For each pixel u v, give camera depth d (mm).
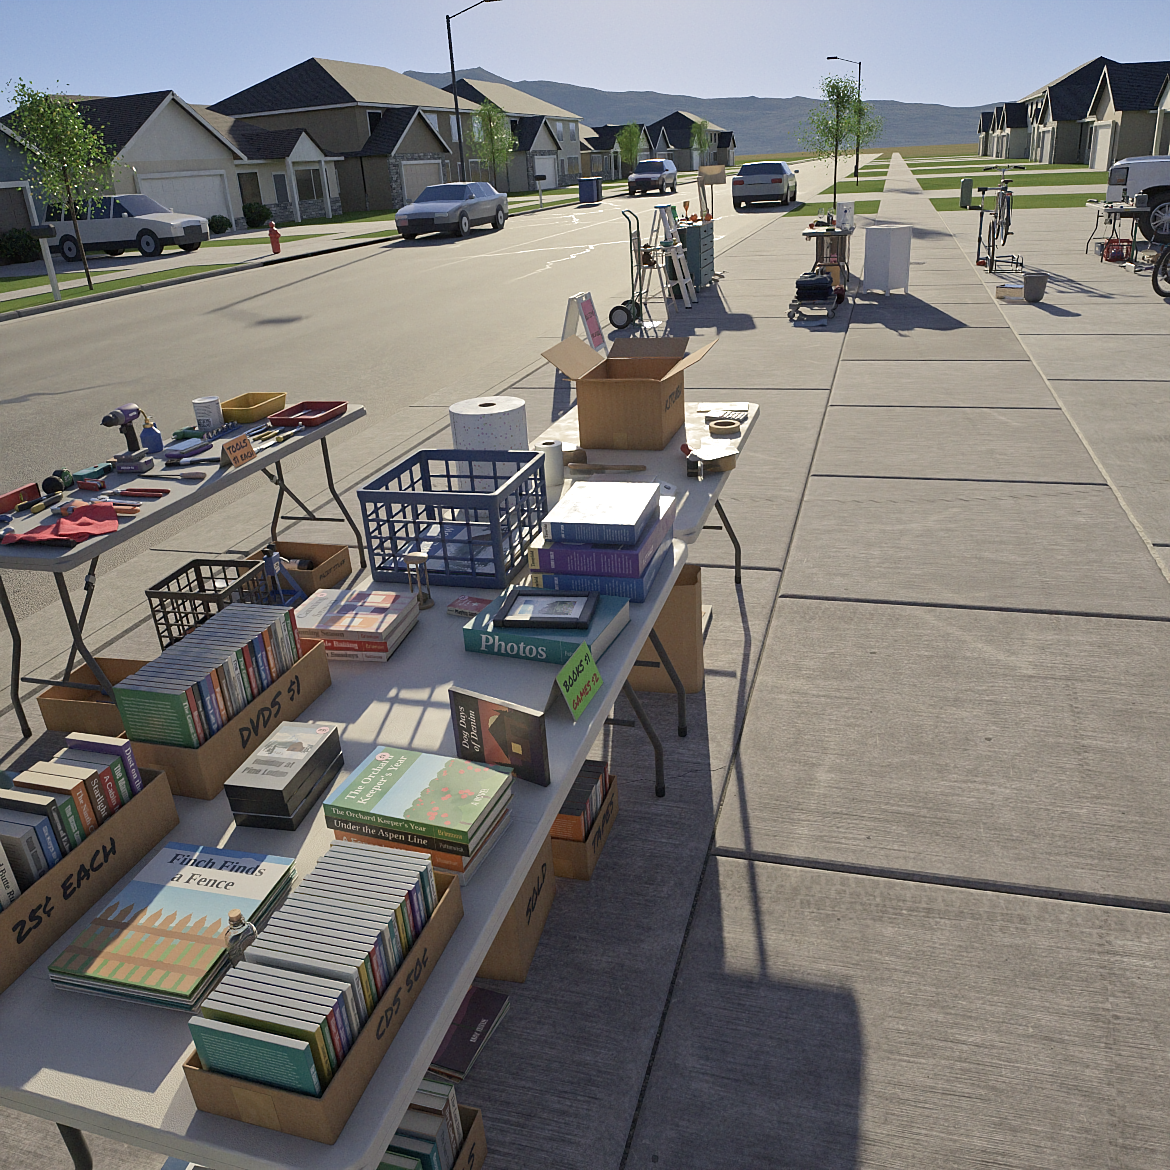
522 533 2569
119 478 3446
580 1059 1955
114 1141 1830
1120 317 9409
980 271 13259
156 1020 1172
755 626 3703
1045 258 14327
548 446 2996
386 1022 1105
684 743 2997
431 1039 1140
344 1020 1039
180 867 1386
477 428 2701
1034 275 10581
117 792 1424
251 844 1482
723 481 3052
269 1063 988
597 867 2494
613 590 2206
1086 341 8391
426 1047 1128
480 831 1379
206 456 3648
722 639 3621
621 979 2144
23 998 1213
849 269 14256
